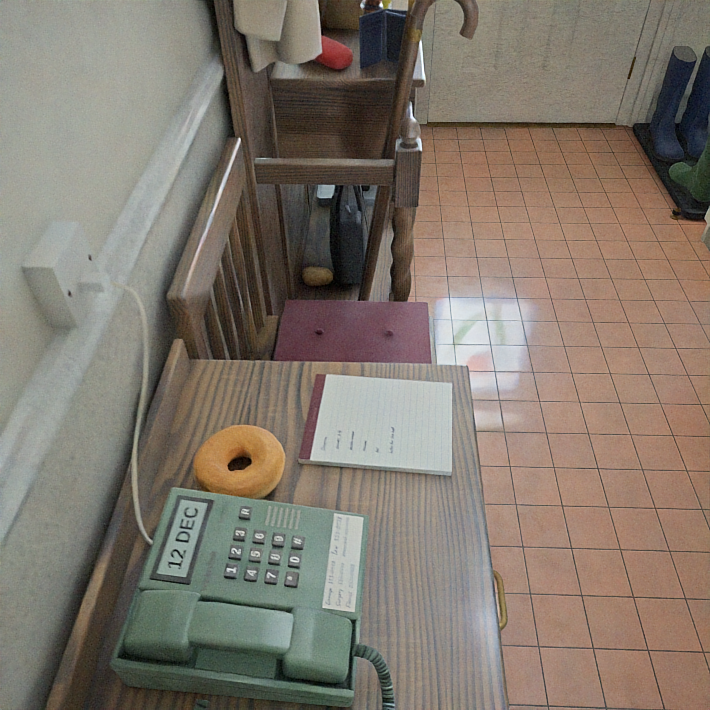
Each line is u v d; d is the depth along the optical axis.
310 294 1.872
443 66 2.759
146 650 0.527
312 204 2.219
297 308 1.319
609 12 2.592
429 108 2.893
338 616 0.559
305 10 1.072
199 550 0.604
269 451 0.710
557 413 1.717
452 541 0.670
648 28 2.619
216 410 0.800
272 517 0.638
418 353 1.222
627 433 1.667
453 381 0.831
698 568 1.402
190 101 0.928
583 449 1.632
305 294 1.872
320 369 0.849
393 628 0.607
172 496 0.641
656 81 2.752
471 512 0.694
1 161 0.486
